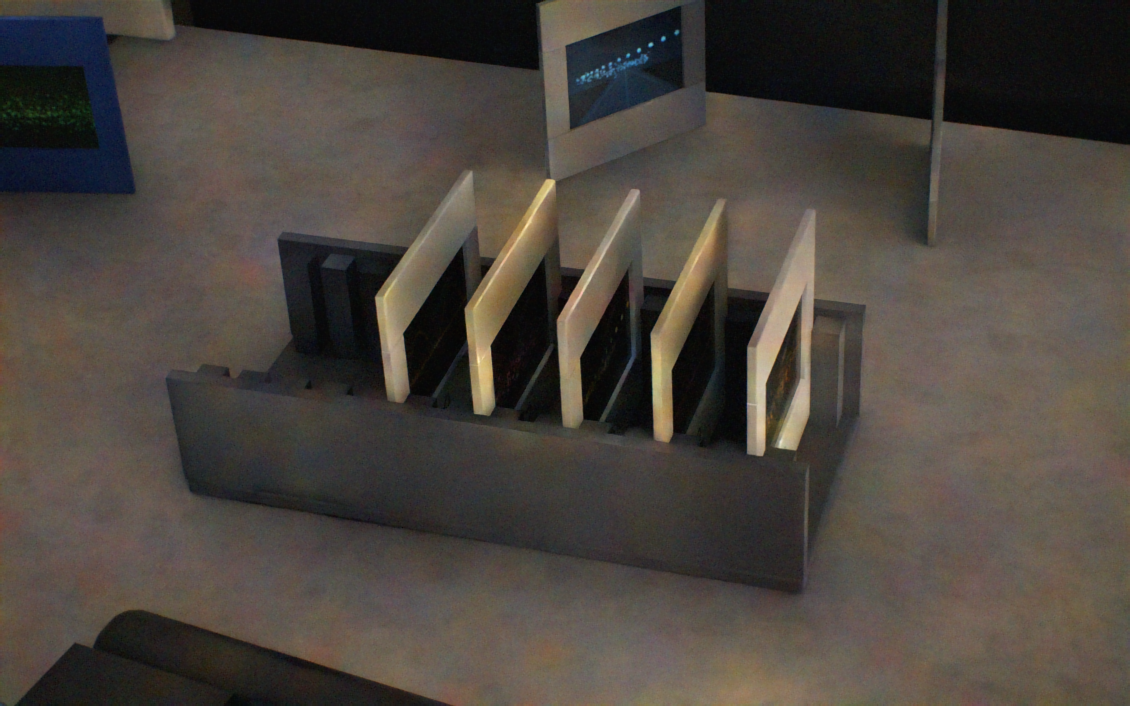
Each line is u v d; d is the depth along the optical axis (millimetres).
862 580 404
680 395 408
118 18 598
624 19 523
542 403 442
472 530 418
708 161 541
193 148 561
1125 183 521
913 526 416
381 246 457
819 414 437
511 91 579
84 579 416
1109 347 463
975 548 410
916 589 401
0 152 539
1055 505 419
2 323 494
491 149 552
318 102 579
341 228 522
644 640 393
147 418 460
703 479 392
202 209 534
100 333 489
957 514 419
